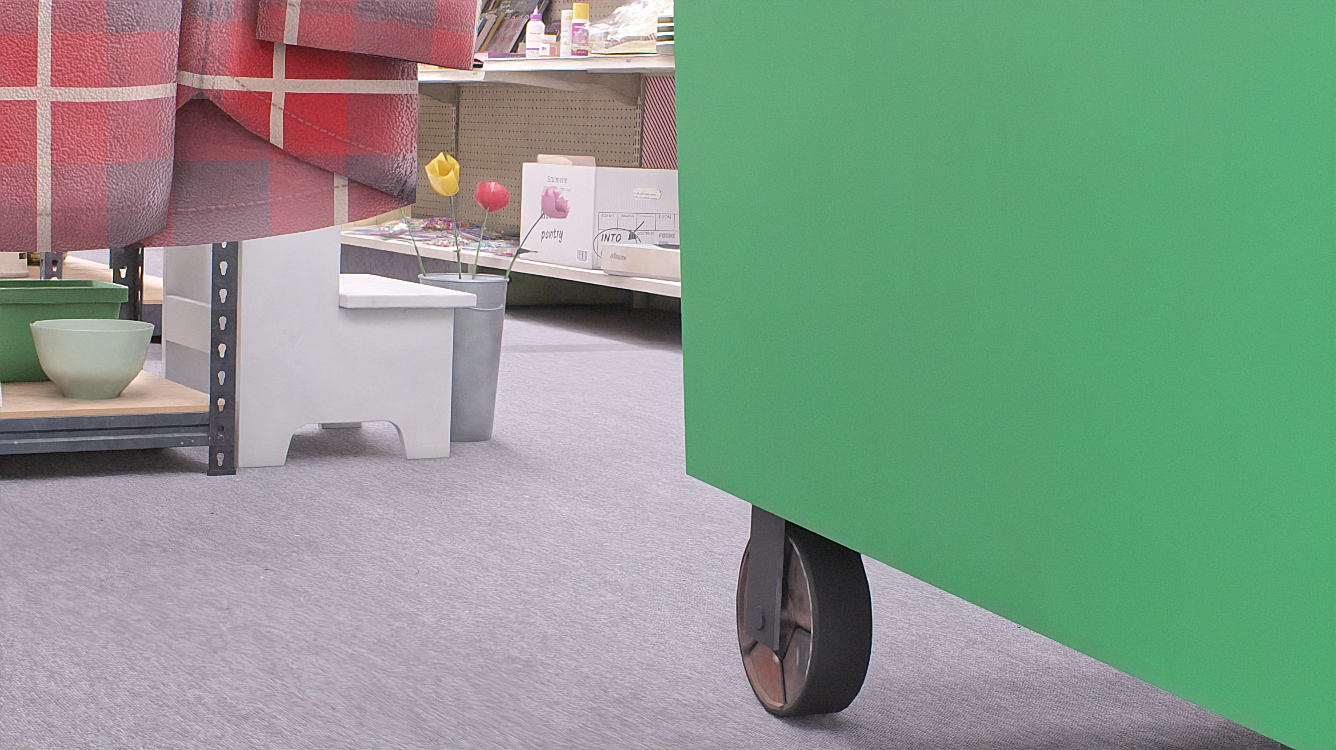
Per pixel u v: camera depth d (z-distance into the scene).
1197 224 1.135
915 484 1.468
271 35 0.805
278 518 2.565
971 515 1.394
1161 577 1.187
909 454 1.474
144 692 1.756
